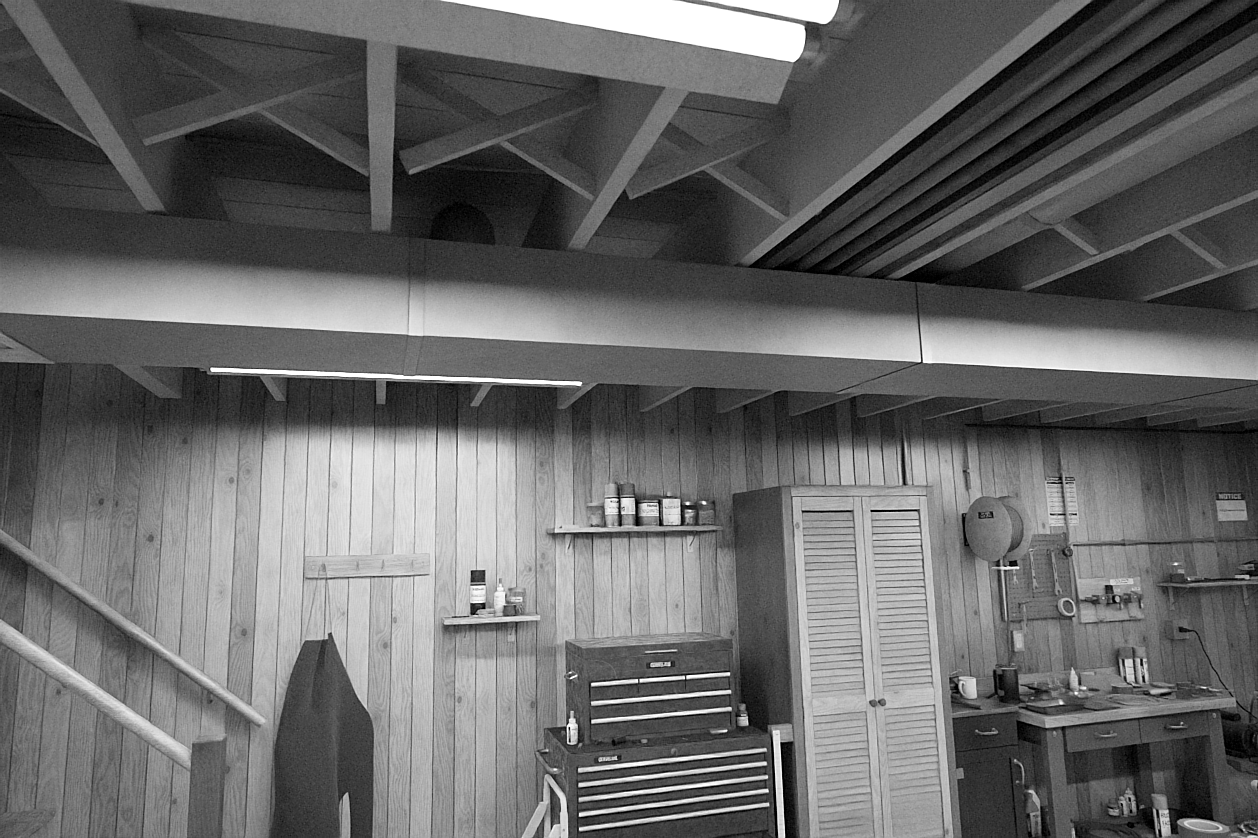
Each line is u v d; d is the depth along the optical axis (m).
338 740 3.253
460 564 3.526
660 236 2.300
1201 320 2.281
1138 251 2.227
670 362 1.912
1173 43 1.078
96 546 3.125
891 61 1.307
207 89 1.521
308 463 3.401
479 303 1.660
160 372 2.979
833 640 3.447
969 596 4.289
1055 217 1.729
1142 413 4.443
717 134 1.734
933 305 2.007
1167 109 1.248
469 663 3.475
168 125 1.274
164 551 3.192
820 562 3.479
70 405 3.171
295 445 3.397
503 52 0.937
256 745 3.187
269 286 1.541
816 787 3.310
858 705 3.423
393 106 1.169
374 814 3.276
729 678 3.409
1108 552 4.616
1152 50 1.104
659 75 0.993
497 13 0.902
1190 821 2.262
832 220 1.622
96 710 3.045
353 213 2.093
